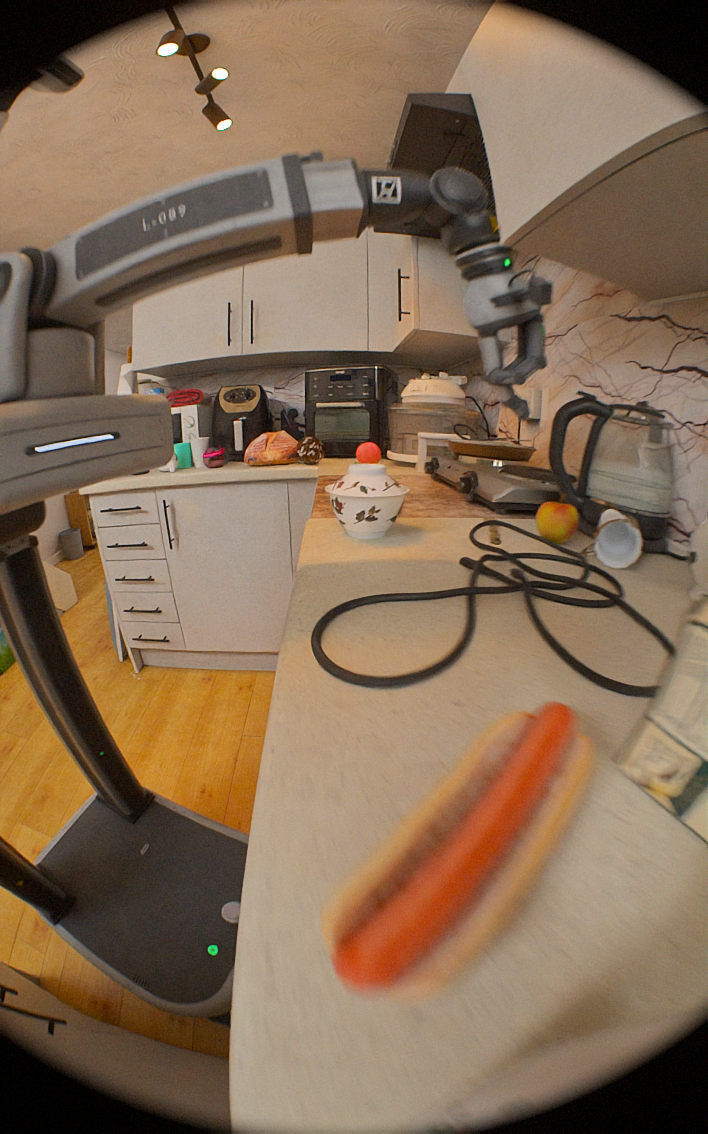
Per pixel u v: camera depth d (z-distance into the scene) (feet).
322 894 0.293
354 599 0.927
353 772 0.468
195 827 2.043
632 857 0.257
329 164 0.611
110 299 0.793
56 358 0.757
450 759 0.481
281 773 0.463
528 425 3.004
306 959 0.213
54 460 0.758
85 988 0.763
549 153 0.558
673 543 1.453
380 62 0.824
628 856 0.261
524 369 1.031
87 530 10.006
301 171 0.601
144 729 3.864
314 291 3.793
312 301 3.848
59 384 0.797
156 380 5.006
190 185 0.580
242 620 4.589
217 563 4.270
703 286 0.755
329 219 0.739
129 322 8.390
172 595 4.410
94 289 0.696
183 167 2.364
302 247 0.858
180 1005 0.732
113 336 9.323
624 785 0.370
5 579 1.221
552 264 2.012
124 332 9.228
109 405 0.915
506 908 0.199
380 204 0.711
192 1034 0.722
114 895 1.355
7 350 0.587
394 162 1.420
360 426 5.181
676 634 0.715
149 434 1.108
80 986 0.757
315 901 0.284
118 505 3.912
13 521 1.156
